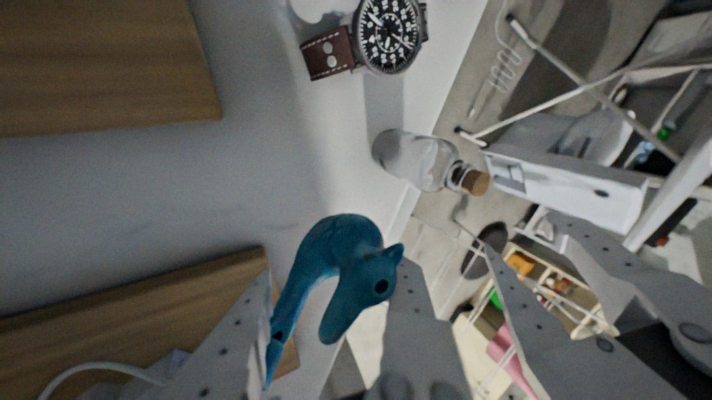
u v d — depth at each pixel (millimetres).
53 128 100
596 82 919
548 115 1416
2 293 133
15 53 87
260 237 188
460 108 1290
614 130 1169
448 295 2308
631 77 1784
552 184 1254
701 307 76
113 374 165
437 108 207
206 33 121
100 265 148
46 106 97
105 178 129
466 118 1343
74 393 159
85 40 93
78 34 92
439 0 165
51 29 89
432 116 208
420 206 1516
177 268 170
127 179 134
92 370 157
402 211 272
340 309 74
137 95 107
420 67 182
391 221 249
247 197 169
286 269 214
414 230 1602
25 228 124
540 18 1250
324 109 164
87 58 96
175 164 141
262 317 75
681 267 1597
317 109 162
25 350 134
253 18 126
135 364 169
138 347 164
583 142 1171
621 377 75
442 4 167
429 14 166
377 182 215
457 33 183
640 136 1840
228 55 129
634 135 1869
